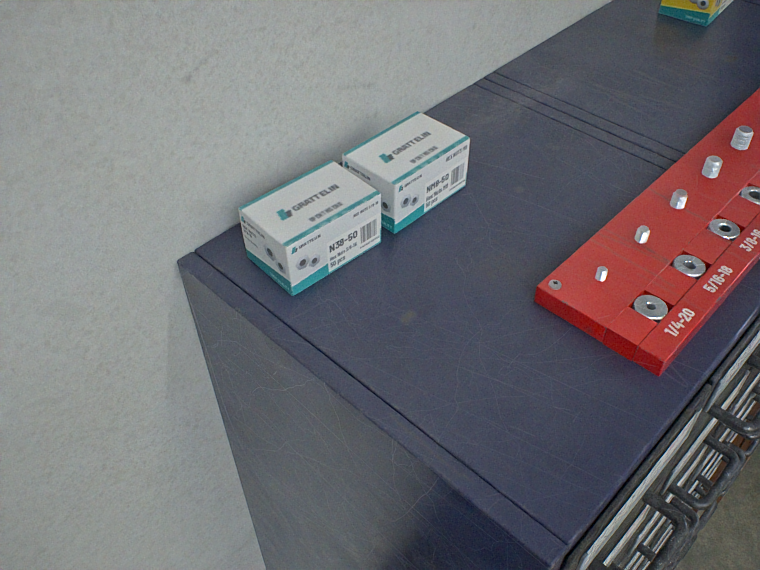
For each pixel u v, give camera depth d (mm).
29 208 381
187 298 498
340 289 452
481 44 615
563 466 362
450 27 571
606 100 606
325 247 444
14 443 453
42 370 441
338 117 526
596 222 494
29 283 404
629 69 642
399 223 486
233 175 478
